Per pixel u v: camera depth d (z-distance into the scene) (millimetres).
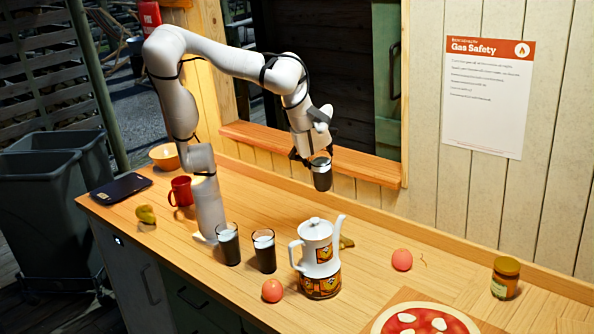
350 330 1210
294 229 1631
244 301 1344
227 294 1377
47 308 2746
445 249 1441
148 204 1768
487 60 1140
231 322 1459
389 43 1430
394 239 1524
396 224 1537
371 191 1576
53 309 2733
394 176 1483
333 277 1287
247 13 8501
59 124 4251
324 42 2474
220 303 1458
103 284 2887
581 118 1051
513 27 1071
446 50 1200
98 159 2687
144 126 5226
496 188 1261
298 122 1229
